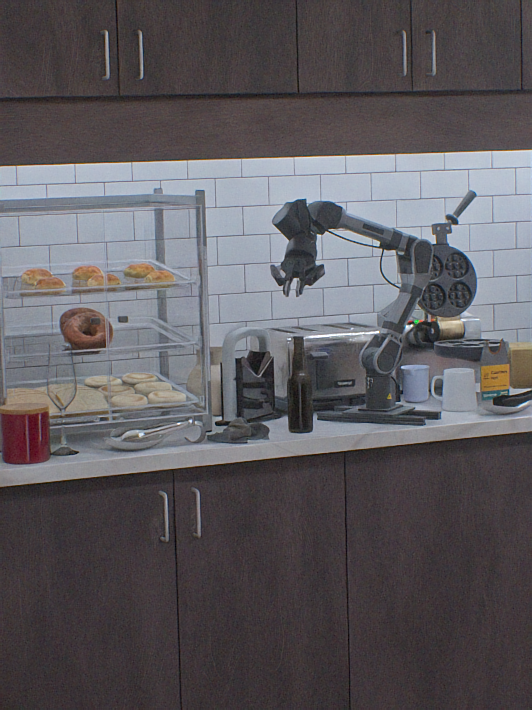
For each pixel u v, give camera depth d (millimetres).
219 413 4496
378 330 4544
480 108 4501
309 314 4805
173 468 3975
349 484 4192
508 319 5061
